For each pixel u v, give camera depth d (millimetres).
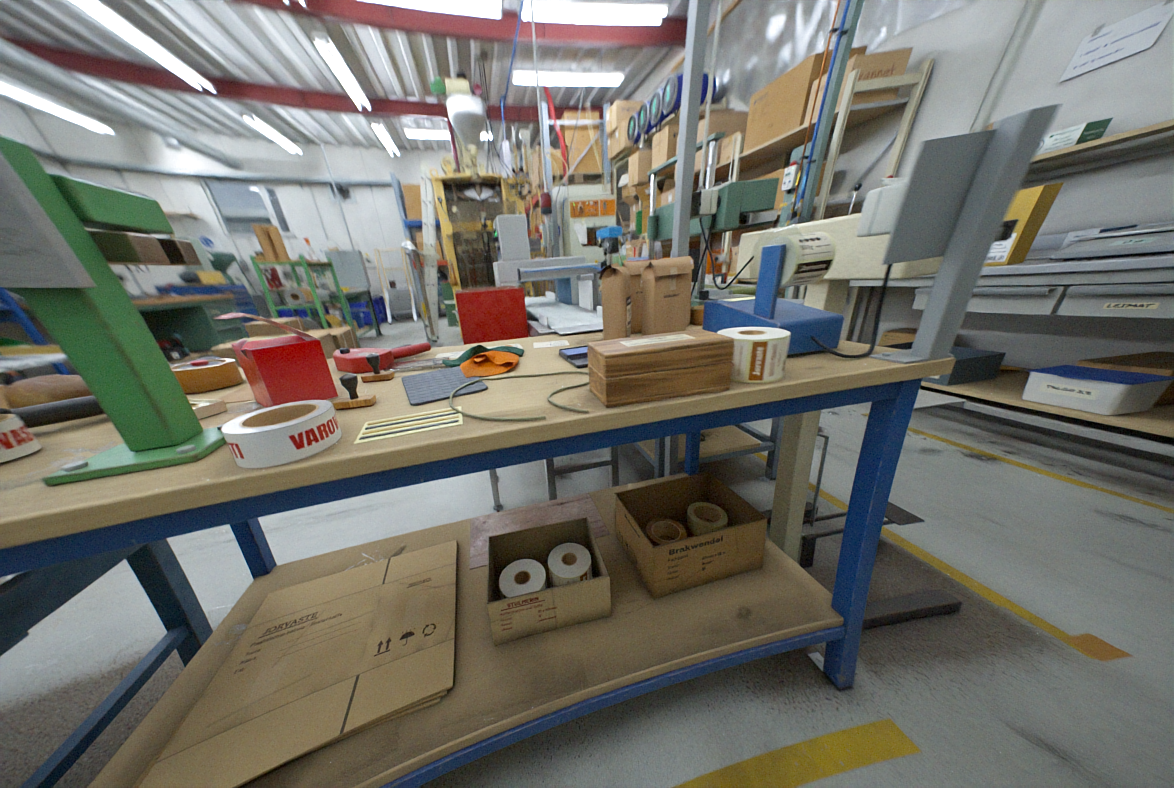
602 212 5791
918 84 2674
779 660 1044
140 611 1410
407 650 882
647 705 958
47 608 800
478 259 5826
